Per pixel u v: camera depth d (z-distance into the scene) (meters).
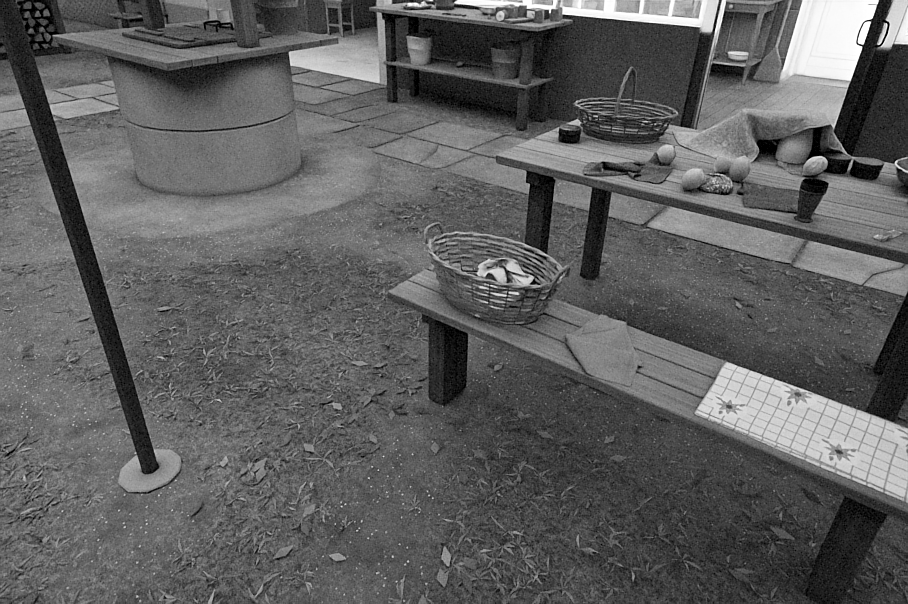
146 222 3.498
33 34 7.303
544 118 5.411
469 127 5.246
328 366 2.405
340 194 3.910
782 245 3.375
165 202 3.745
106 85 6.256
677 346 1.785
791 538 1.766
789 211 1.858
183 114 3.603
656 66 4.840
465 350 2.211
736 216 1.862
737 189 2.019
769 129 2.228
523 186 4.087
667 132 2.565
